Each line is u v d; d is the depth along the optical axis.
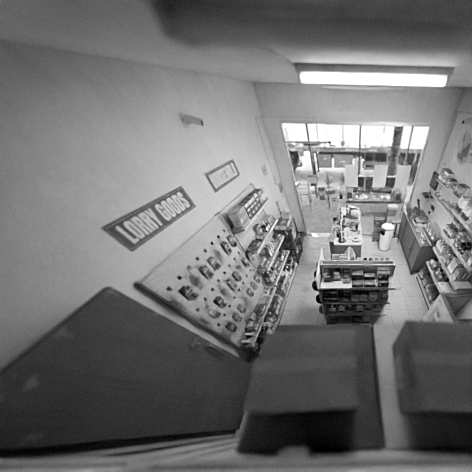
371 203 6.185
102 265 1.123
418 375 0.556
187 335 1.520
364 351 0.912
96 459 0.525
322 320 3.292
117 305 1.062
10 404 0.717
